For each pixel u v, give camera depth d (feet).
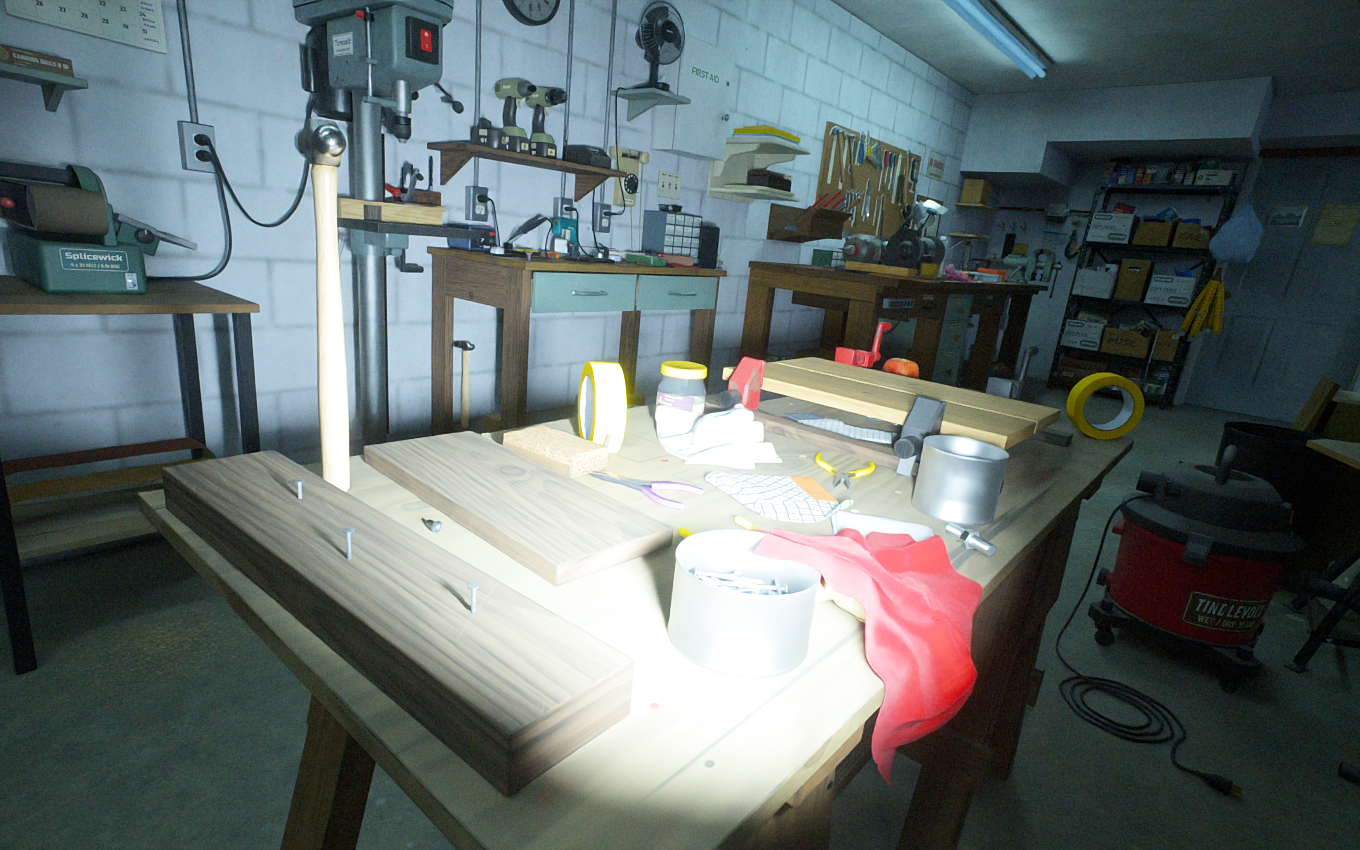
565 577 1.786
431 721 1.222
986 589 2.043
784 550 1.627
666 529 2.037
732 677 1.481
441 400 8.470
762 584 1.759
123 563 6.299
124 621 5.481
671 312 11.708
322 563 1.521
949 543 2.300
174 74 6.029
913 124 16.641
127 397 6.334
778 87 12.364
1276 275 18.695
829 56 13.309
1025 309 18.600
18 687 4.710
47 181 5.136
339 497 1.867
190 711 4.612
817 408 4.042
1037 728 5.297
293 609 1.525
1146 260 18.959
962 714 3.733
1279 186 18.430
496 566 1.848
